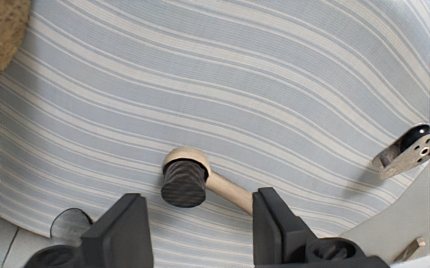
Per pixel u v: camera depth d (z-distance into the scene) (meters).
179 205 0.153
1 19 0.080
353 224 0.232
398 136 0.161
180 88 0.141
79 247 0.065
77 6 0.112
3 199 0.220
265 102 0.146
